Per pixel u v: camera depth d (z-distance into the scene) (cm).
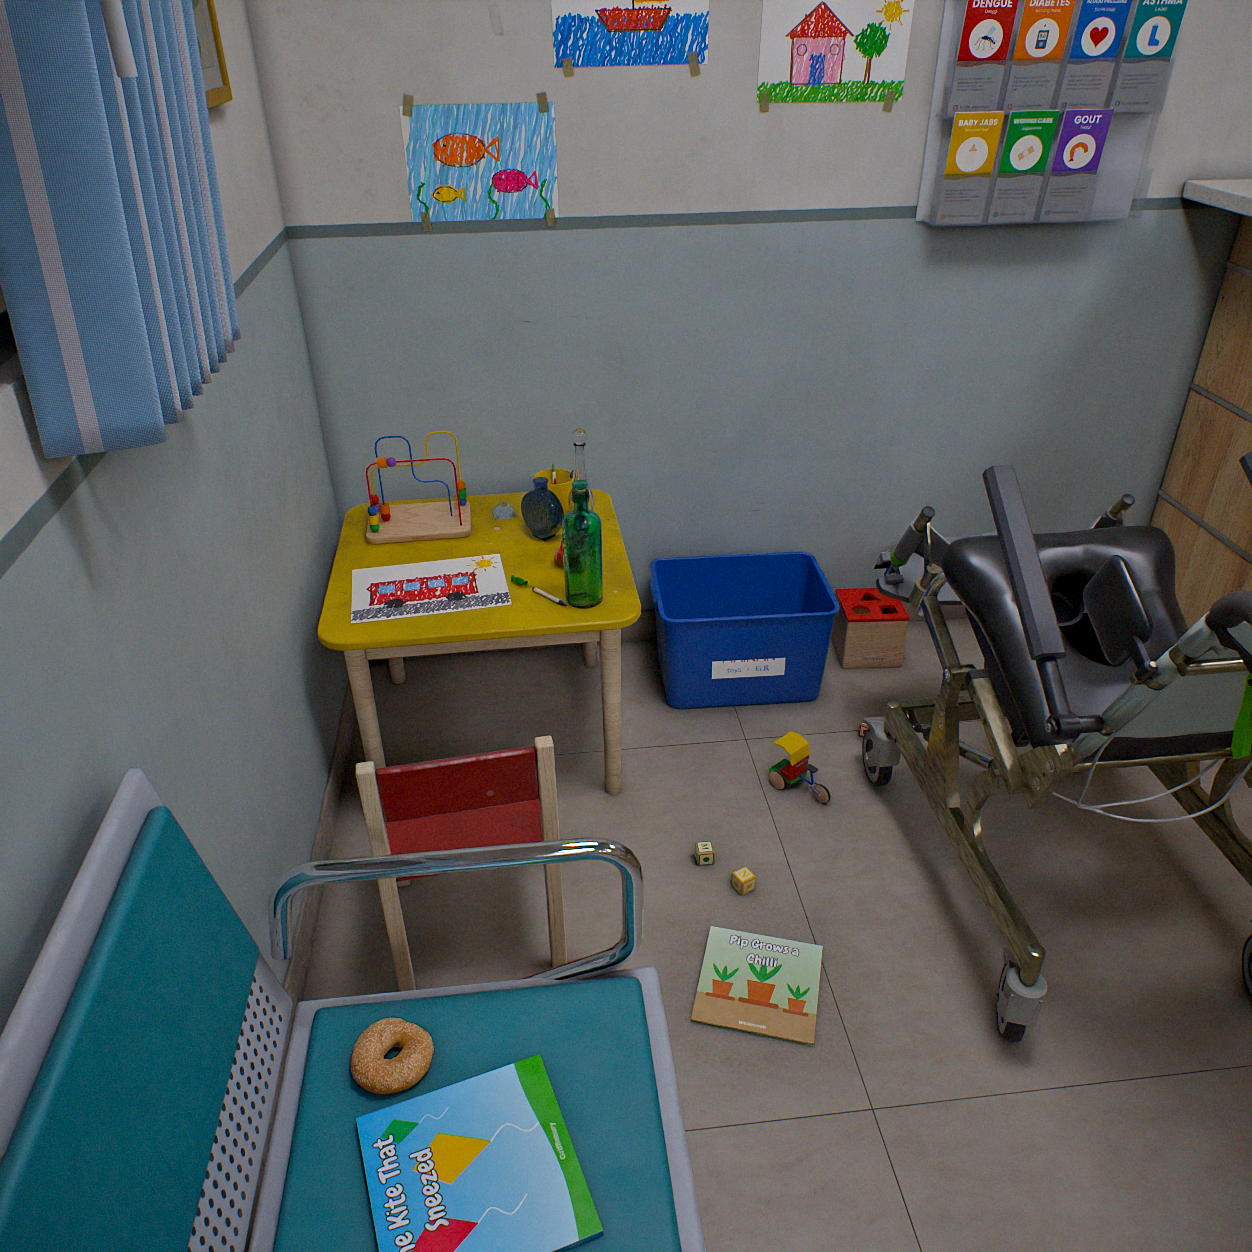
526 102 194.0
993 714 161.6
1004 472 150.3
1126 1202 139.6
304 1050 114.5
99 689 101.1
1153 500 258.1
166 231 98.3
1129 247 222.4
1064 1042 161.0
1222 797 170.3
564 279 212.3
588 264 211.3
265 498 170.5
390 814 148.4
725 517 246.7
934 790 179.0
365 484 231.6
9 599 84.9
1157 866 193.1
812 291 219.6
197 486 135.6
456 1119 103.7
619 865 112.9
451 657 257.1
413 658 256.9
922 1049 160.2
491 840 164.5
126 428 93.4
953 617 269.8
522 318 215.7
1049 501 254.8
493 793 150.5
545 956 176.5
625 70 193.0
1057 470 250.2
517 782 150.4
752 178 205.9
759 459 239.5
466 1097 105.8
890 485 247.2
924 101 201.9
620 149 200.2
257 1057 108.0
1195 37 201.2
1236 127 211.4
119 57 76.6
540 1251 92.7
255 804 152.3
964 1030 163.0
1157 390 241.7
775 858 196.0
